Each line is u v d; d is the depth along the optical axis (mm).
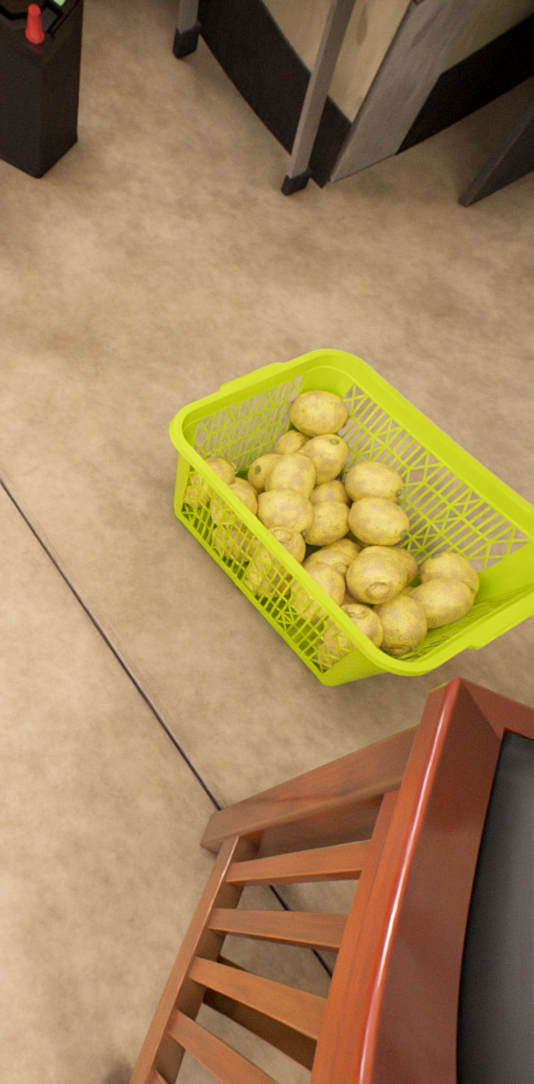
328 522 988
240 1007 655
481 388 1310
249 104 1653
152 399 1217
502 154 1481
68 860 830
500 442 1248
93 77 1640
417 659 804
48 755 888
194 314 1335
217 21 1682
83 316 1300
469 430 1257
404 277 1445
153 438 1173
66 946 786
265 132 1623
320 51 1353
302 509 928
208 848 839
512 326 1394
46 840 838
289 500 933
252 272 1413
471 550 1125
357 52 1437
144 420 1191
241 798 888
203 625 1007
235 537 936
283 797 615
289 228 1489
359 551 1012
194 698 949
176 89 1656
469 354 1352
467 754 364
